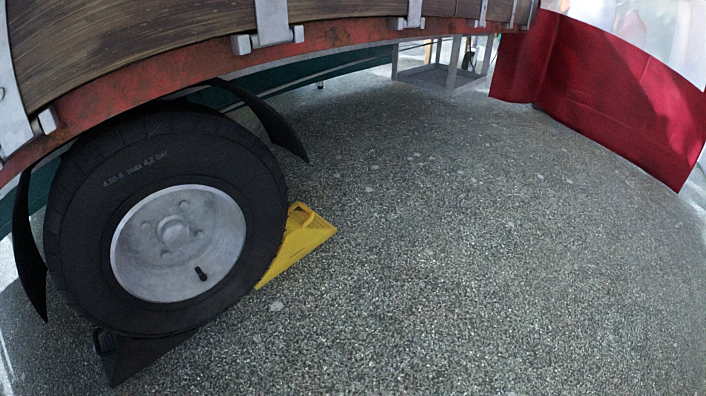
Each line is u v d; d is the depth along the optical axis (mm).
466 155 964
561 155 999
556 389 352
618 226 666
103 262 261
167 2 158
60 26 98
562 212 724
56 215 193
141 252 358
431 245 641
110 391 314
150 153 262
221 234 464
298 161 919
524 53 1151
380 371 418
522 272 568
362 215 720
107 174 230
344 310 512
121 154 236
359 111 1253
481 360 421
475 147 1013
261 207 436
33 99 104
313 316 500
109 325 287
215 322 475
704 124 546
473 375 401
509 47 1187
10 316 316
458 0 454
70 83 127
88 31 120
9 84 77
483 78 822
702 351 239
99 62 140
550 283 537
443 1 421
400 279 568
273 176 426
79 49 121
